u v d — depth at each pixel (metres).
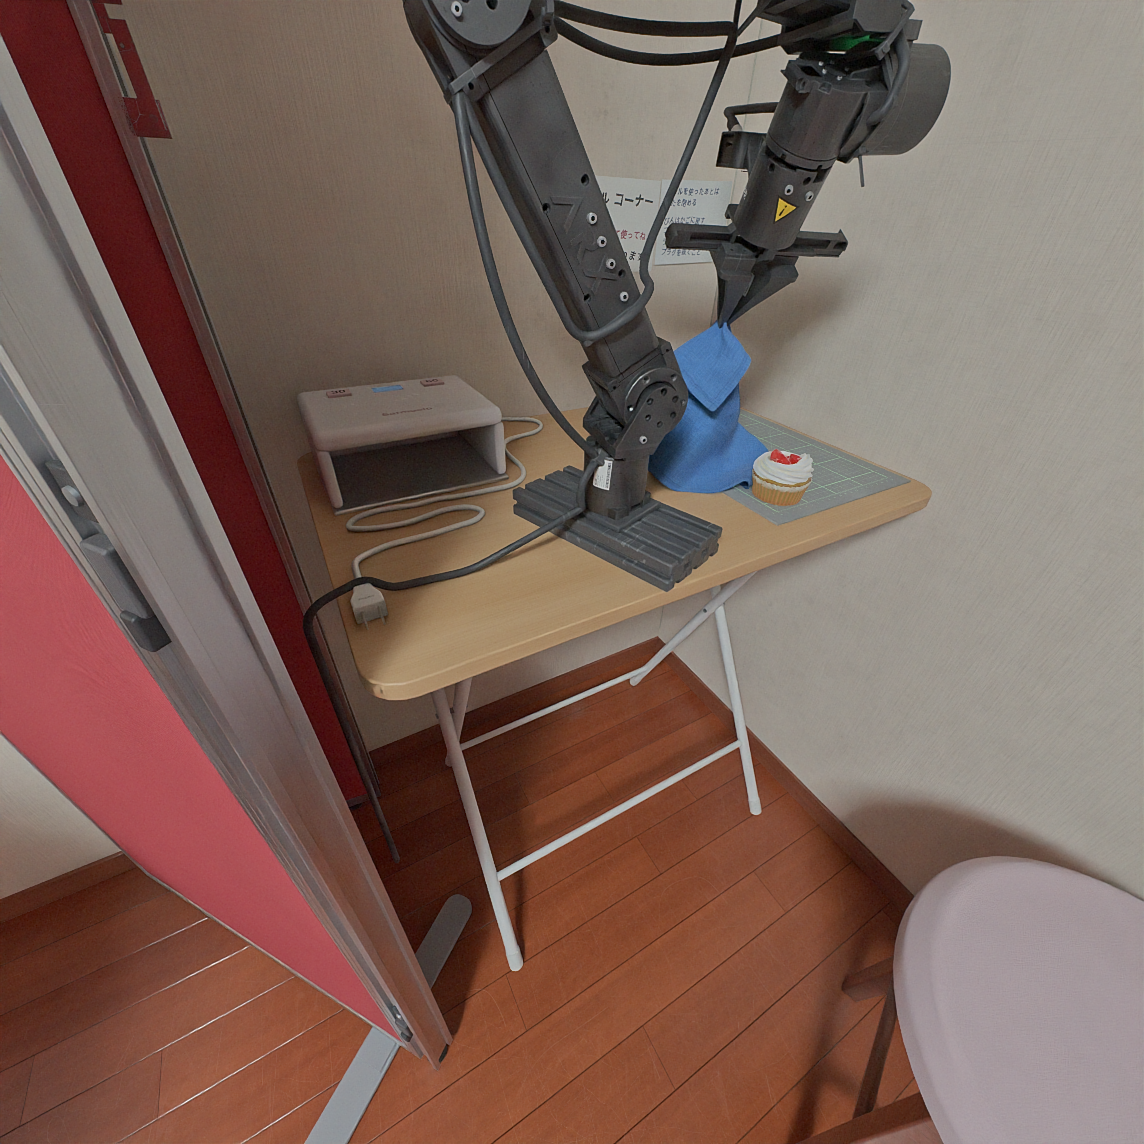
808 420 0.784
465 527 0.526
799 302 0.744
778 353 0.798
